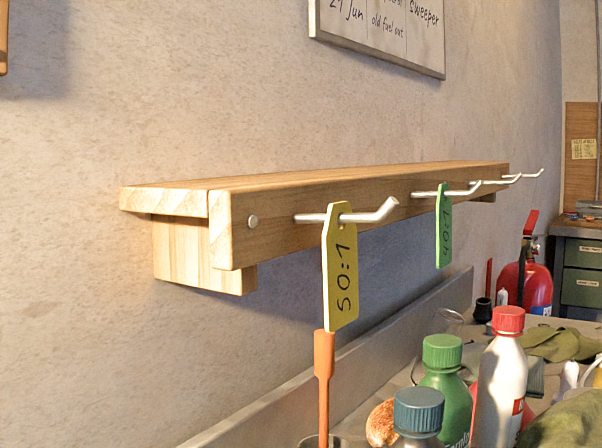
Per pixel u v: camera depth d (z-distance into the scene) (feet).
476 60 3.662
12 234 1.011
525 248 3.957
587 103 7.962
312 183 1.290
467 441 1.361
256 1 1.595
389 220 1.679
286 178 1.409
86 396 1.188
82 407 1.178
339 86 2.057
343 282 1.190
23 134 1.012
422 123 2.816
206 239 1.224
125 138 1.240
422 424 0.986
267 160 1.715
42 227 1.071
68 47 1.076
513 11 4.756
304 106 1.866
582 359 2.428
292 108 1.806
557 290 7.151
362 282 2.351
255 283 1.230
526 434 1.514
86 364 1.186
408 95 2.634
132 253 1.288
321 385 1.360
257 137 1.662
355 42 2.073
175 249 1.287
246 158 1.627
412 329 2.560
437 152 3.044
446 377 1.313
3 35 0.919
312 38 1.856
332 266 1.146
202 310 1.515
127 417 1.298
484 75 3.863
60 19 1.048
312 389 1.808
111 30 1.166
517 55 4.929
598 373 2.286
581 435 1.432
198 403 1.523
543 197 6.783
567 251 6.997
